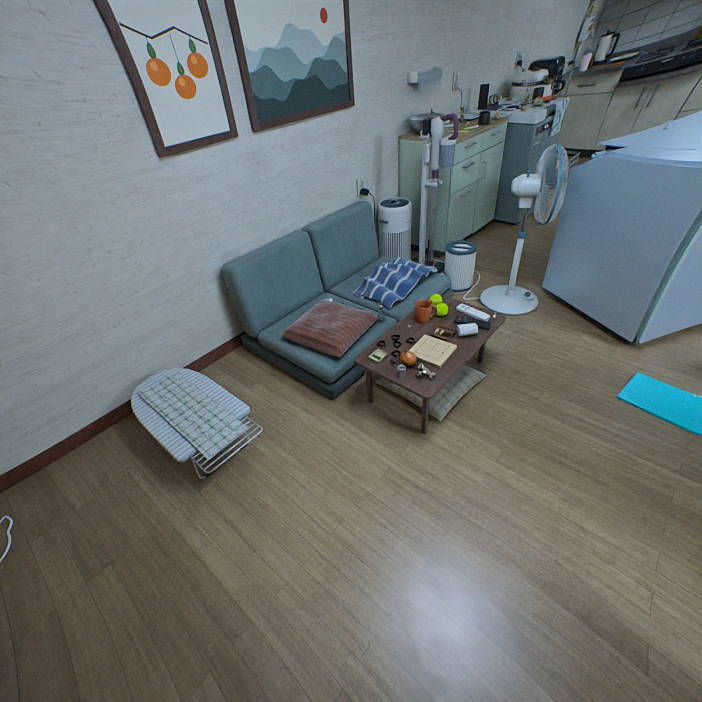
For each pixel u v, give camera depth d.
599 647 1.212
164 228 1.896
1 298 1.541
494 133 3.028
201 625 1.314
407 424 1.902
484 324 1.944
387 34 2.495
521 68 3.835
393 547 1.461
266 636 1.274
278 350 2.180
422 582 1.361
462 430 1.851
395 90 2.727
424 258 2.970
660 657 1.211
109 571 1.477
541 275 2.878
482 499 1.579
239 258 2.182
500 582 1.342
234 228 2.178
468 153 2.845
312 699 1.155
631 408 1.873
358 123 2.582
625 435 1.759
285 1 1.935
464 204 3.078
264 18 1.884
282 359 2.214
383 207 2.825
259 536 1.533
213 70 1.791
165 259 1.954
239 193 2.125
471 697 1.138
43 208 1.532
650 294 1.972
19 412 1.722
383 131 2.785
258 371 2.295
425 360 1.777
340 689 1.164
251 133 2.053
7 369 1.635
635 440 1.735
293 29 2.007
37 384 1.729
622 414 1.850
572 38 4.530
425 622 1.269
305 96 2.196
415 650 1.216
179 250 1.991
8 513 1.715
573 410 1.892
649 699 1.159
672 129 2.140
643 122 4.529
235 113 1.951
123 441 1.963
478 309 2.083
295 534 1.528
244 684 1.193
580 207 2.204
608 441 1.741
